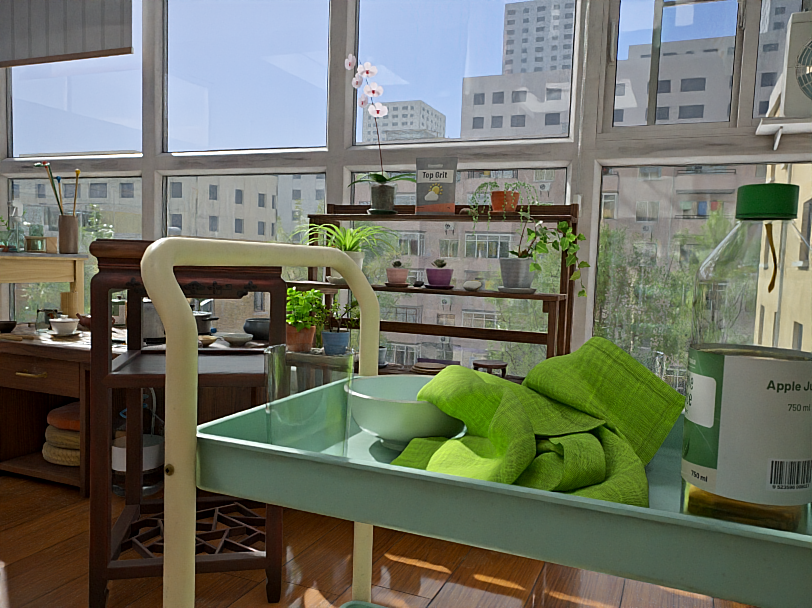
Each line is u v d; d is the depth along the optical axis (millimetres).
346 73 2787
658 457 574
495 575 1660
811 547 315
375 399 534
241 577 1606
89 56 3228
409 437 540
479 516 382
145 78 3204
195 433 450
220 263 521
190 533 451
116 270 1371
